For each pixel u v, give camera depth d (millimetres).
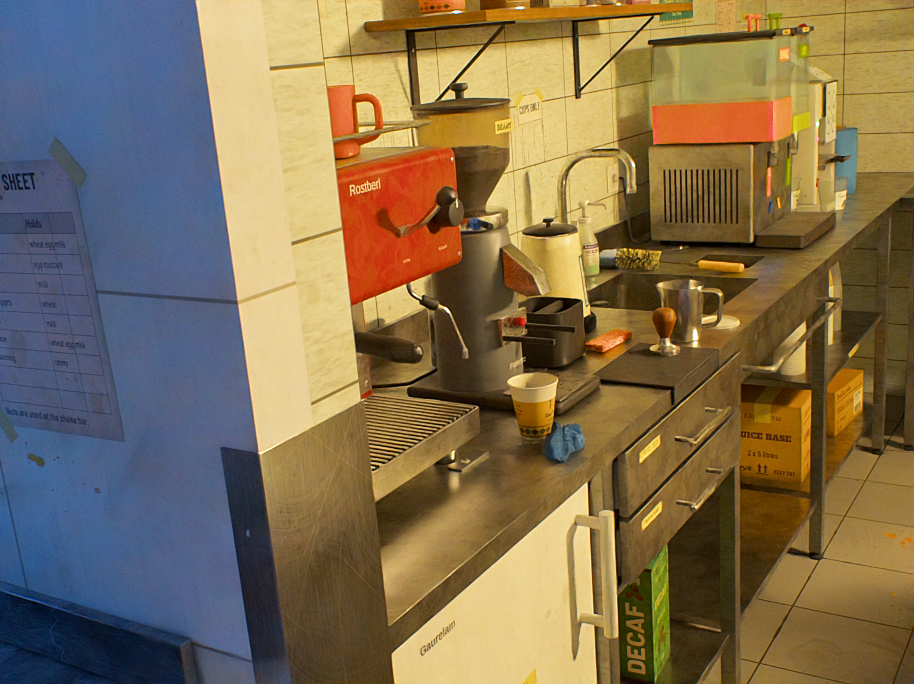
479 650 1437
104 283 981
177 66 860
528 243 2239
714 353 2043
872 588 2922
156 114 887
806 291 2686
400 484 1449
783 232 2947
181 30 847
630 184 2525
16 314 1061
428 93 2262
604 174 3048
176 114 875
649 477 1817
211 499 987
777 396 3189
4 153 1003
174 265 926
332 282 1003
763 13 4177
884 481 3575
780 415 3125
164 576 1057
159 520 1036
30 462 1122
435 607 1264
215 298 911
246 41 881
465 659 1406
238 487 960
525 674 1561
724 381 2123
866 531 3243
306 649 1013
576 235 2246
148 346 973
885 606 2829
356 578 1072
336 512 1035
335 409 1023
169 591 1059
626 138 3159
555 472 1561
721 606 2408
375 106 1419
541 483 1526
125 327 983
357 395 1051
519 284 1826
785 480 3173
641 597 2198
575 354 2070
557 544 1616
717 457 2126
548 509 1500
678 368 1967
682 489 1965
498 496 1495
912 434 3781
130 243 947
